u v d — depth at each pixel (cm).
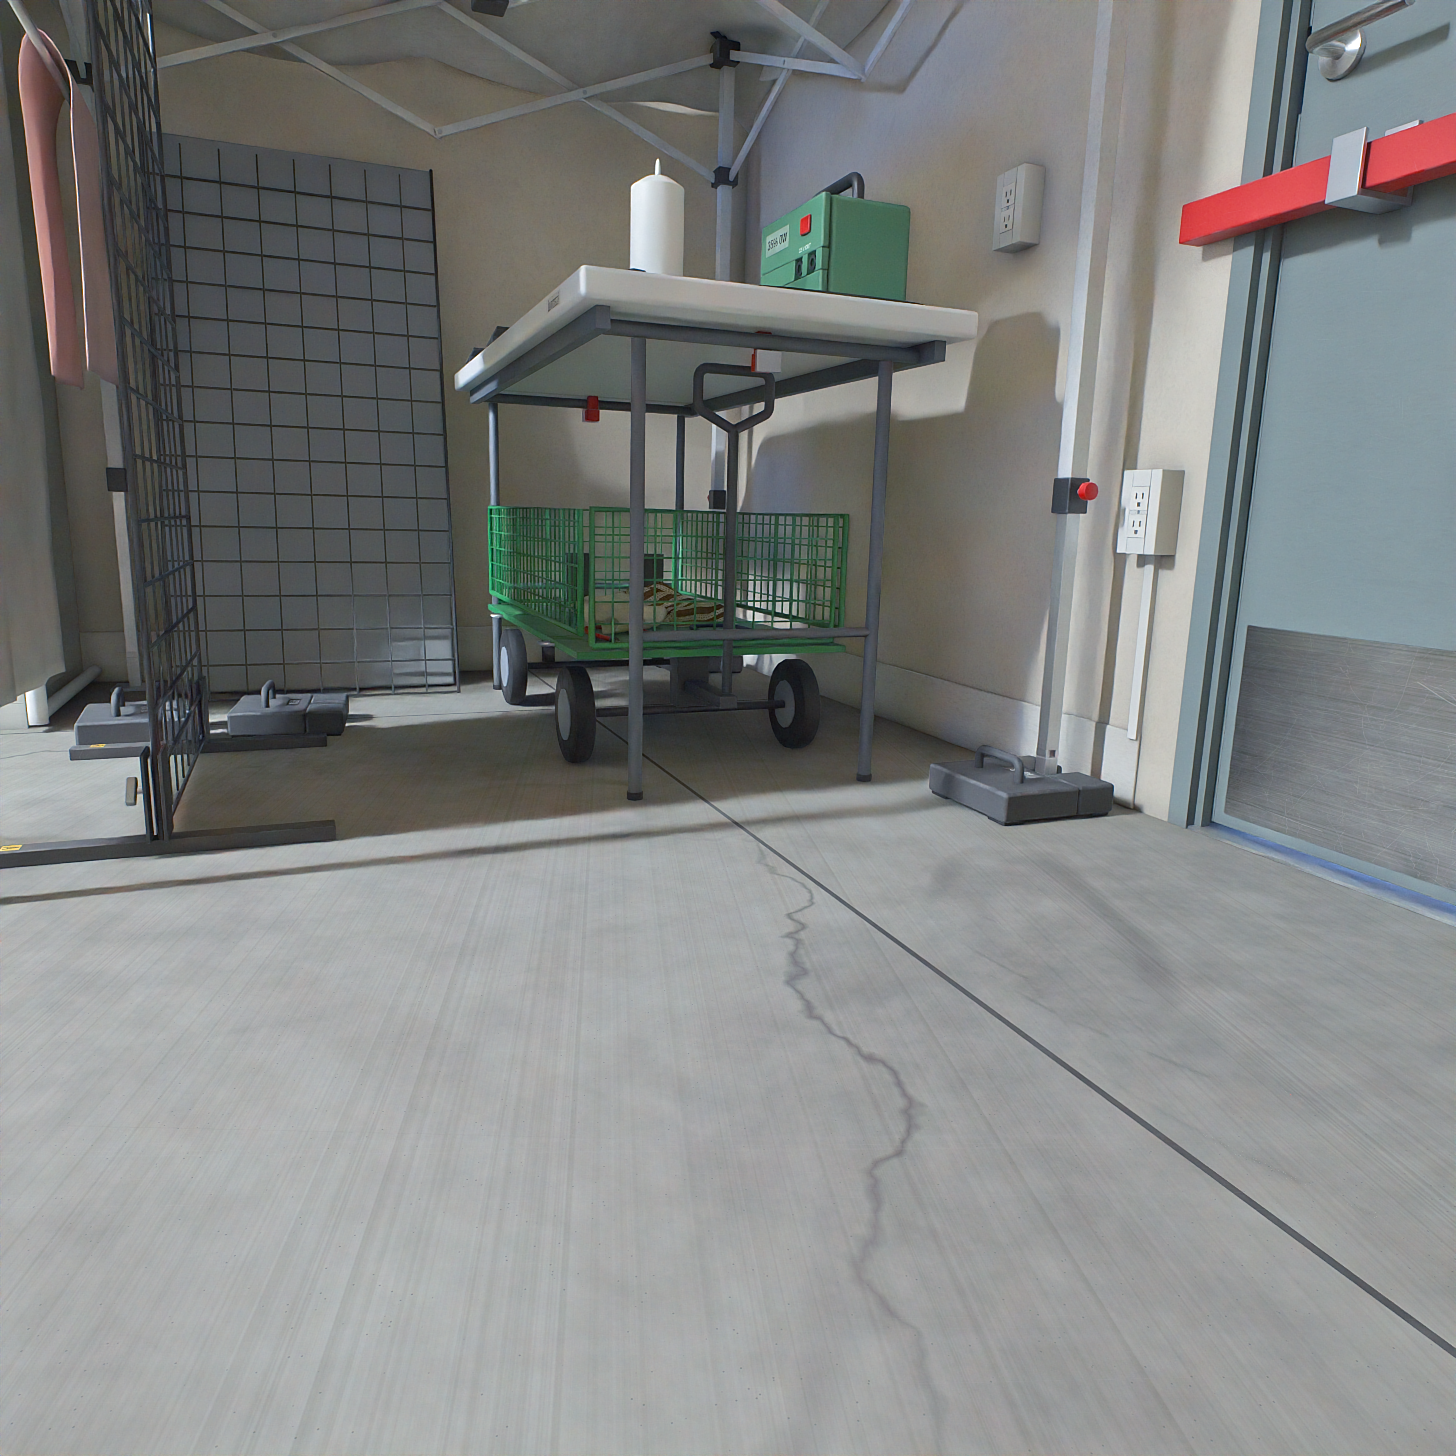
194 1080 77.7
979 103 185.7
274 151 231.2
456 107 250.7
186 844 127.7
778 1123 74.2
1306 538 133.1
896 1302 57.5
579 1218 63.7
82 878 118.4
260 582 234.7
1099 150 142.1
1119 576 159.6
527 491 274.6
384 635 245.3
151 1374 51.5
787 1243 62.0
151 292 141.3
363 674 244.0
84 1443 47.6
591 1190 66.3
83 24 211.0
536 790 160.8
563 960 100.2
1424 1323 57.0
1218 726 146.5
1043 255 172.0
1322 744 132.3
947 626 203.3
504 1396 50.7
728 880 123.4
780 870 127.4
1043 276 172.2
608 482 282.3
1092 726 165.9
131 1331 54.1
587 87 249.8
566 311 142.2
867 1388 51.8
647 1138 72.0
